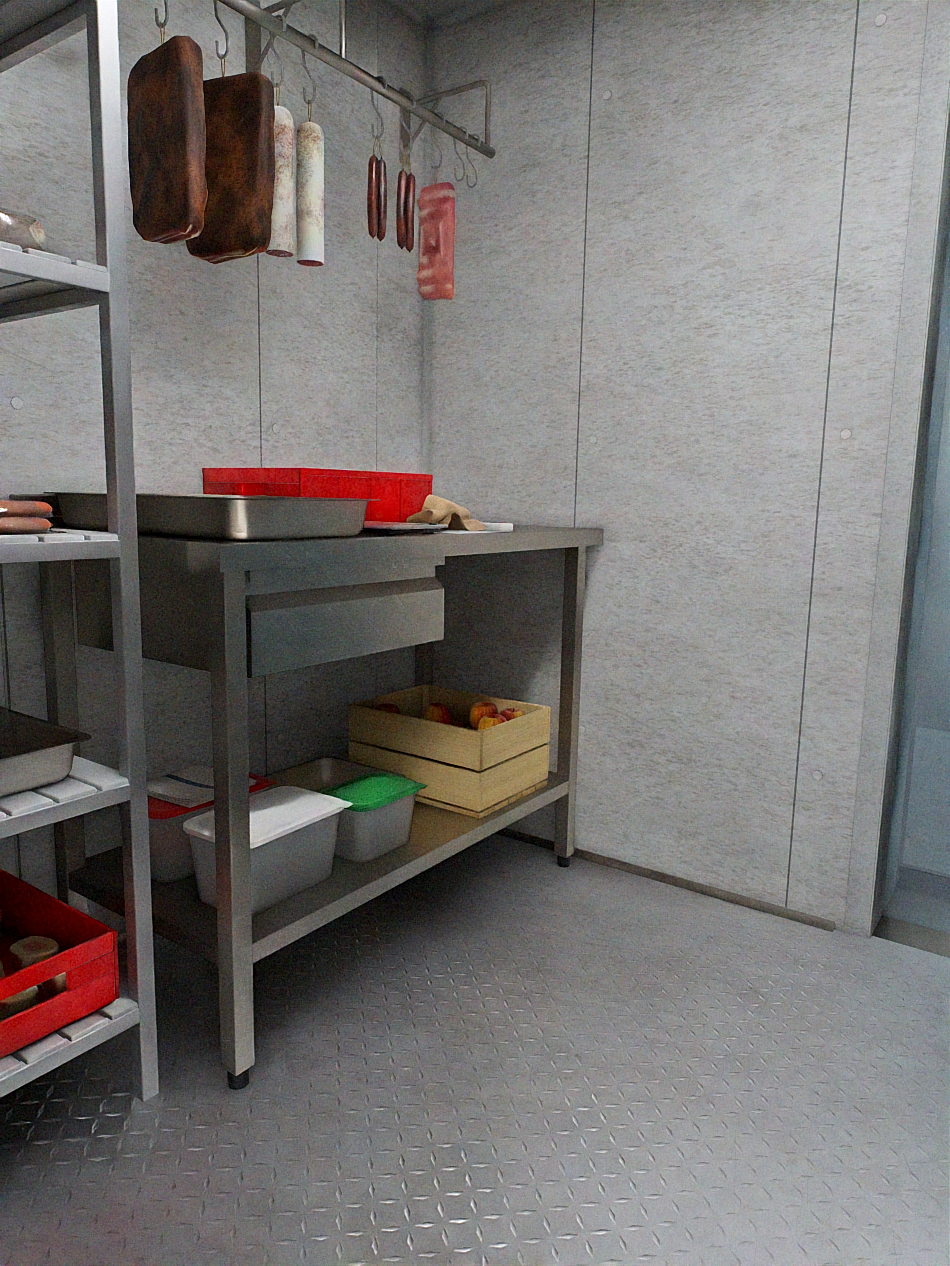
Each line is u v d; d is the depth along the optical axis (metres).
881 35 1.698
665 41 1.944
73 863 1.616
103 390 1.196
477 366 2.334
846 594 1.852
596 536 2.108
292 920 1.447
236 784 1.305
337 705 2.287
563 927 1.927
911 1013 1.630
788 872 1.992
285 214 1.613
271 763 2.117
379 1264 1.074
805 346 1.844
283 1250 1.091
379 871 1.642
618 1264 1.082
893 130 1.704
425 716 2.124
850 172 1.757
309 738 2.215
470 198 2.288
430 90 2.319
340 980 1.698
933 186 1.673
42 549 1.128
